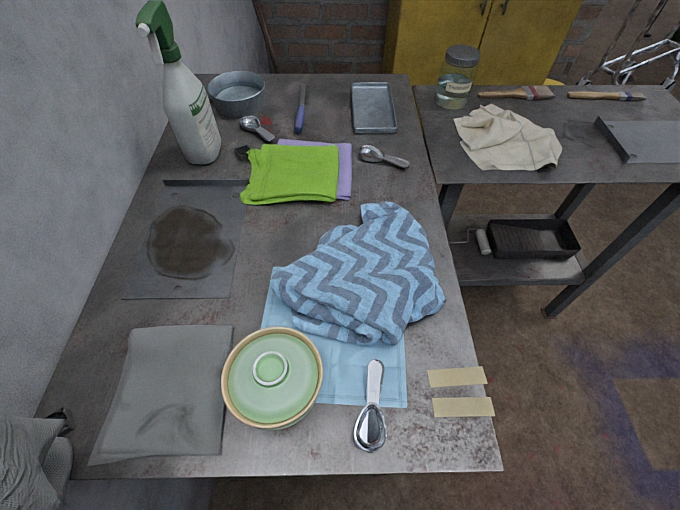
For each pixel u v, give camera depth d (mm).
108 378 487
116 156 653
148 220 655
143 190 700
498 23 1602
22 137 457
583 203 1880
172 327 516
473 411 467
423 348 517
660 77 2654
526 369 1360
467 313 1496
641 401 1296
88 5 582
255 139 798
